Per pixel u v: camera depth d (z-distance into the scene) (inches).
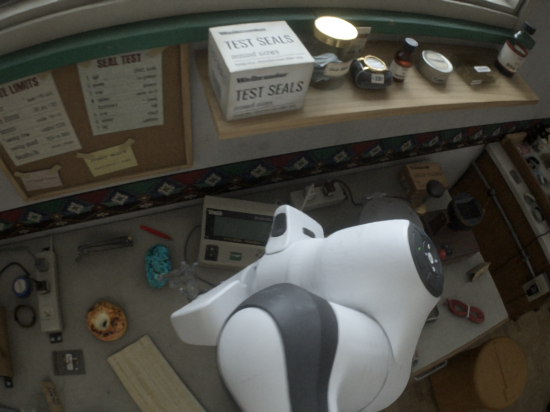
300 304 9.06
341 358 8.70
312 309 8.92
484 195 51.19
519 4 24.68
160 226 35.49
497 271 50.30
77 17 16.08
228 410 27.31
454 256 35.54
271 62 16.54
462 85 24.19
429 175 40.91
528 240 43.41
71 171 26.30
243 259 33.31
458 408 54.00
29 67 16.01
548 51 31.91
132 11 17.23
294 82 17.87
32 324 27.59
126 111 23.32
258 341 8.57
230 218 32.58
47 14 15.52
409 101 21.83
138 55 19.88
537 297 40.93
